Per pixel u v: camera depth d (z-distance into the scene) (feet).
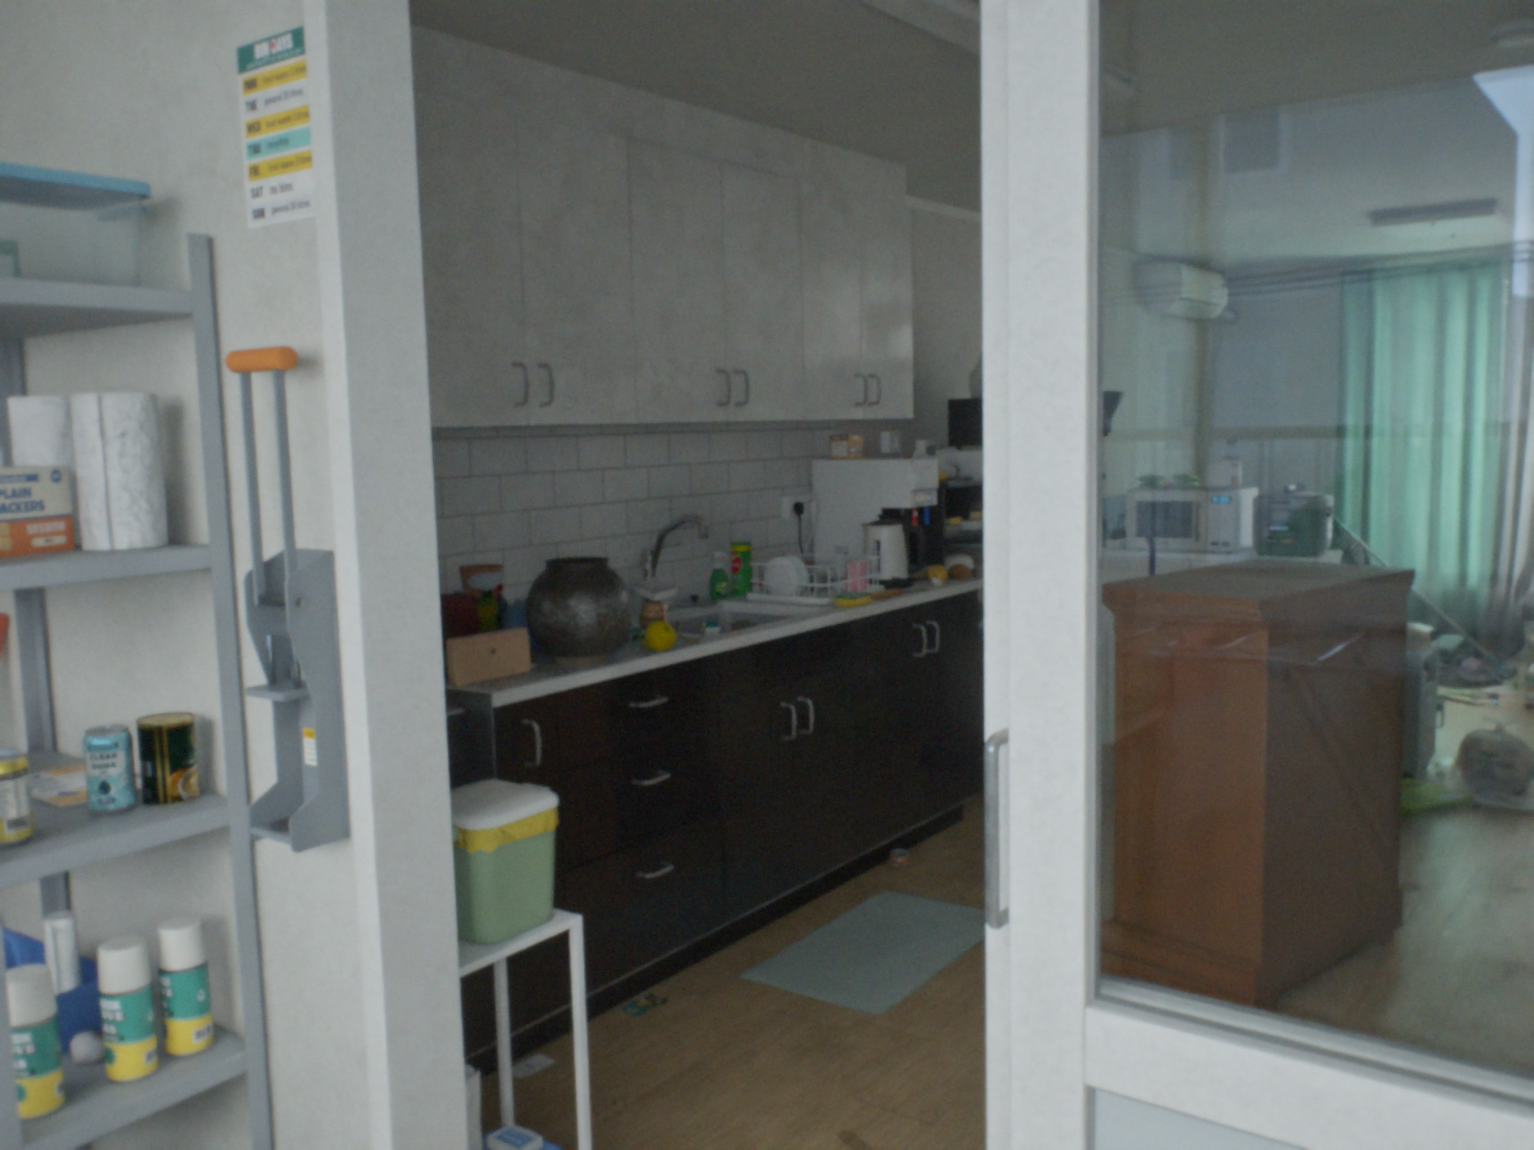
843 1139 8.570
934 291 17.655
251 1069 6.476
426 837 6.083
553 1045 9.979
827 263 13.643
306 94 5.599
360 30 5.590
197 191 6.164
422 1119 6.143
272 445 6.023
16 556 5.877
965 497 17.130
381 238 5.726
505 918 6.903
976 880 13.348
